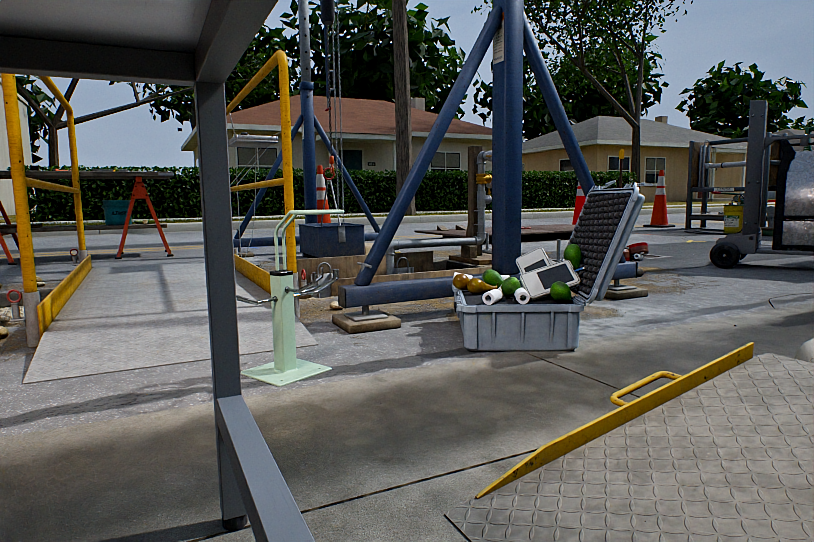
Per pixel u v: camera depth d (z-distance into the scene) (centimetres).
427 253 442.4
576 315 181.0
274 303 162.3
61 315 224.3
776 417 98.0
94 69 71.7
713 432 97.2
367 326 213.5
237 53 62.8
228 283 82.0
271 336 201.0
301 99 523.3
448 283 235.7
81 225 370.8
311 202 532.7
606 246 184.2
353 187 552.4
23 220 194.3
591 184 266.9
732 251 376.0
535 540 80.0
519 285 193.0
